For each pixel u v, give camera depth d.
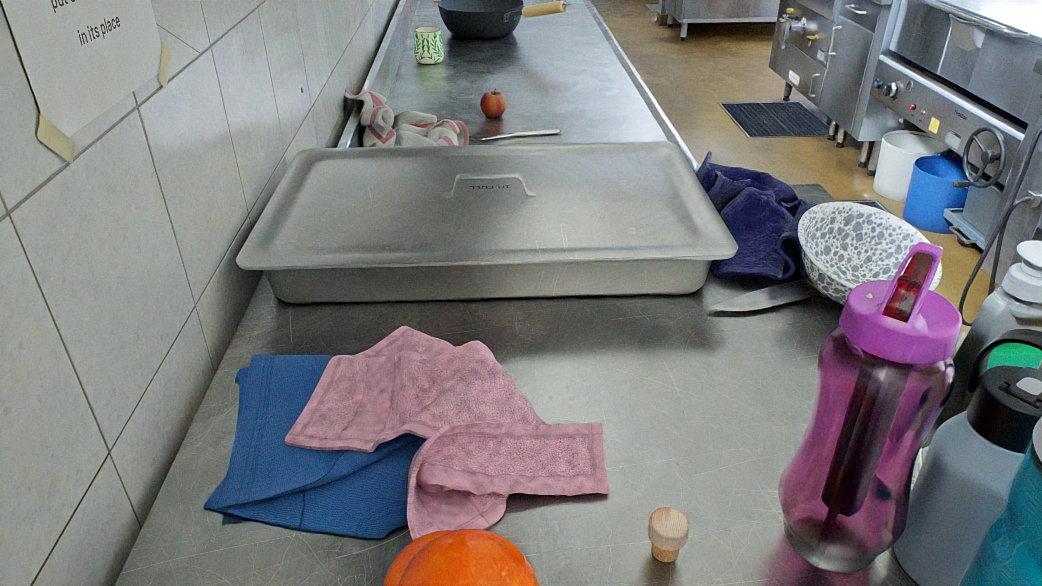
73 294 0.509
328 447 0.610
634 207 0.866
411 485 0.527
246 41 0.901
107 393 0.550
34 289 0.466
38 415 0.466
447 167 0.970
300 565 0.524
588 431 0.605
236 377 0.695
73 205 0.513
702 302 0.811
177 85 0.694
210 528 0.553
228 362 0.724
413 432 0.582
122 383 0.572
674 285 0.808
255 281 0.904
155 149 0.643
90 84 0.535
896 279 0.414
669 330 0.767
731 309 0.790
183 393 0.684
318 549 0.536
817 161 3.824
